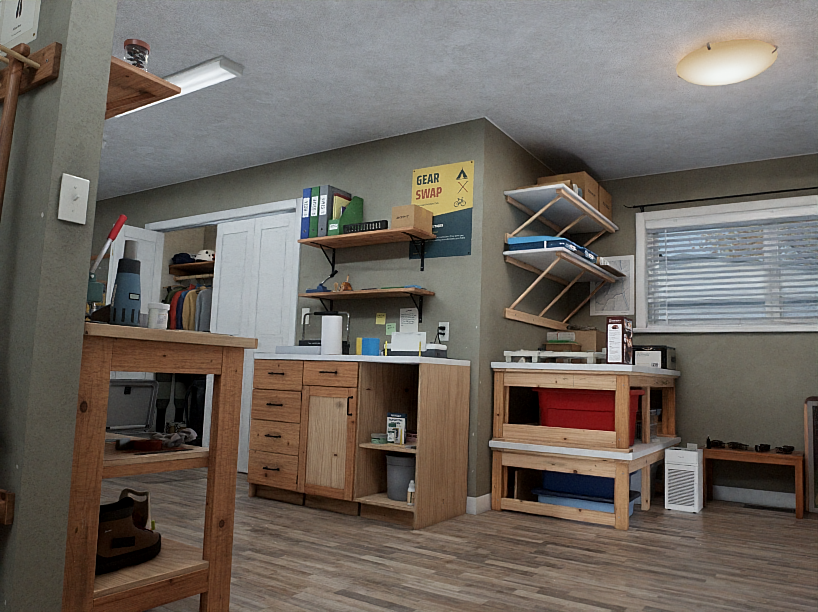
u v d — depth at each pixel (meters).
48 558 1.481
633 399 3.800
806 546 3.157
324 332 3.779
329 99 3.837
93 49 1.616
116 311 1.728
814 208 4.314
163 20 3.004
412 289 3.859
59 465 1.513
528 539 3.169
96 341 1.640
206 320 5.716
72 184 1.557
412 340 3.658
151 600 1.748
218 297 5.216
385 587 2.373
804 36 2.911
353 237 4.159
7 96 1.541
